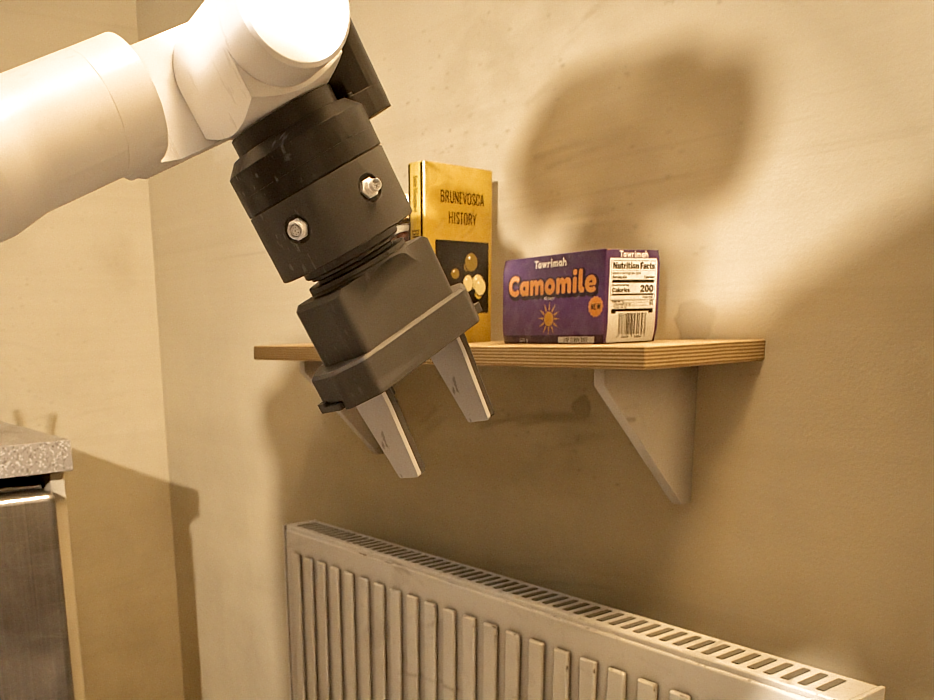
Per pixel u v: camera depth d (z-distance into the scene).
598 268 0.759
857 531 0.728
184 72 0.513
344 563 1.188
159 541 1.907
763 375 0.775
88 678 1.868
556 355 0.756
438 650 1.046
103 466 1.813
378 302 0.529
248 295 1.502
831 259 0.714
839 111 0.694
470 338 0.979
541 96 0.932
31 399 1.713
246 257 1.489
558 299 0.805
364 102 0.526
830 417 0.733
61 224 1.691
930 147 0.646
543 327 0.827
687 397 0.823
